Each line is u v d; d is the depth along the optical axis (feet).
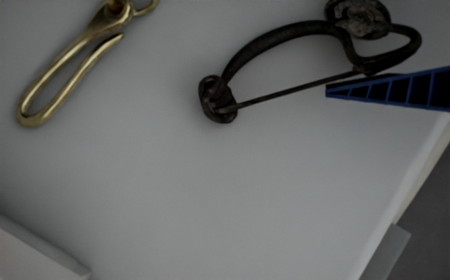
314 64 1.391
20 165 1.381
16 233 1.276
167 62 1.391
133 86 1.389
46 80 1.375
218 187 1.380
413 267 4.600
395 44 1.393
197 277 1.371
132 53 1.392
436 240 4.609
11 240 1.267
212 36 1.394
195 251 1.374
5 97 1.388
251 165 1.382
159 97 1.388
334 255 1.374
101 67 1.391
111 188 1.379
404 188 1.383
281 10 1.396
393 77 1.241
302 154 1.383
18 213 1.377
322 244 1.375
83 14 1.396
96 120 1.386
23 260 1.265
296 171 1.381
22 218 1.376
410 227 4.613
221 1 1.397
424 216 4.616
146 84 1.389
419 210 4.618
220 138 1.384
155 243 1.374
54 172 1.381
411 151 1.383
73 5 1.397
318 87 1.389
